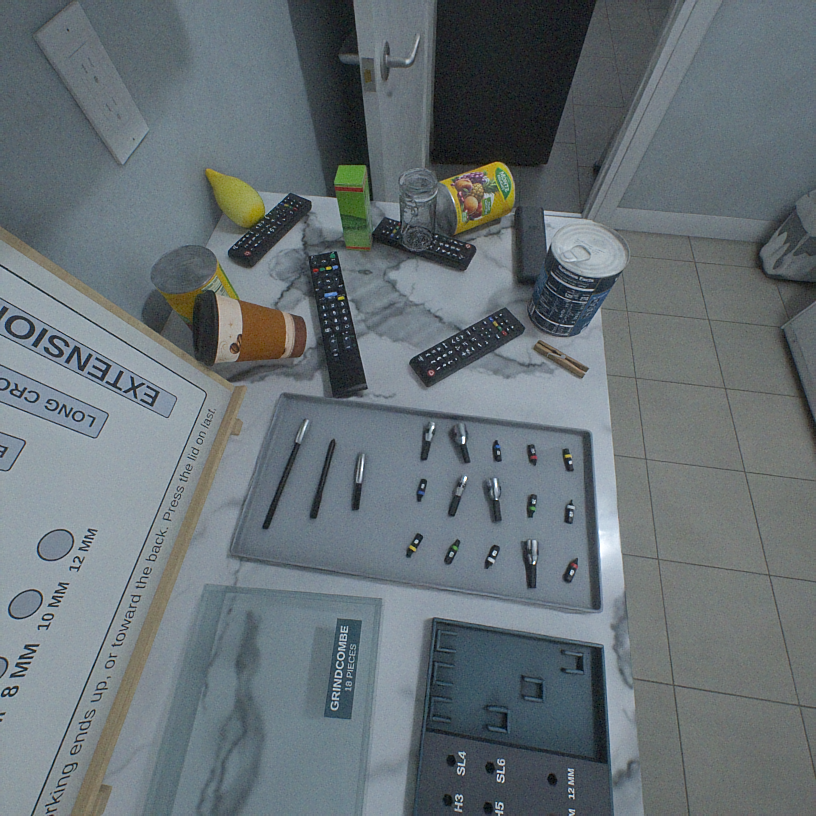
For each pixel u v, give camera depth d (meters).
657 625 1.160
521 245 0.578
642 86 1.431
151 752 0.339
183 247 0.471
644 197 1.755
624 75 2.530
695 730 1.050
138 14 0.442
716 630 1.152
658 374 1.539
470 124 1.929
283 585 0.397
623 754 0.335
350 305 0.557
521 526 0.416
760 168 1.580
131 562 0.364
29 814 0.289
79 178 0.399
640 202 1.778
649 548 1.255
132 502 0.368
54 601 0.310
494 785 0.314
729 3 1.187
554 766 0.319
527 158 2.053
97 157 0.416
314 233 0.622
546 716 0.344
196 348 0.452
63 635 0.314
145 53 0.458
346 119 1.212
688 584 1.208
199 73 0.551
